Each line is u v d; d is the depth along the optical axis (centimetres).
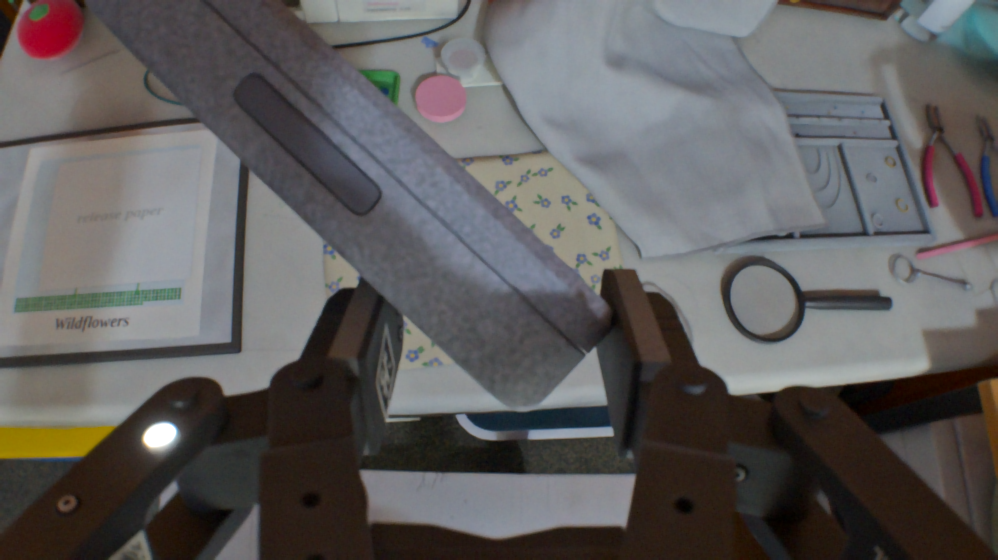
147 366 41.5
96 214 44.1
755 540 99.8
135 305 42.1
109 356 40.9
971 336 47.6
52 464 104.9
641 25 52.9
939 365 46.9
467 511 36.8
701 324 45.9
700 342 45.4
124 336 41.3
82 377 40.7
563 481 37.9
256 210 46.2
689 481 7.1
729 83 52.8
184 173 45.9
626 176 48.4
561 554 7.0
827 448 8.3
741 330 45.5
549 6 46.4
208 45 10.7
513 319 11.1
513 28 47.9
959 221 51.5
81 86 48.9
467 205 11.0
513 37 47.7
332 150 10.8
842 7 57.3
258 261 44.8
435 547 7.1
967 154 54.5
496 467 112.5
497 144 49.7
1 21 61.3
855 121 52.7
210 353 41.7
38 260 42.5
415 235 11.0
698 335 45.6
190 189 45.4
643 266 47.1
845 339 46.5
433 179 10.9
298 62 10.8
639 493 7.0
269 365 42.3
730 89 52.2
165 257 43.5
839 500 7.8
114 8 10.6
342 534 6.4
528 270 11.0
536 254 11.0
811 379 45.6
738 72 54.1
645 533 6.5
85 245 43.2
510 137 50.1
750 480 9.3
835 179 51.0
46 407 39.8
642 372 10.4
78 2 51.0
